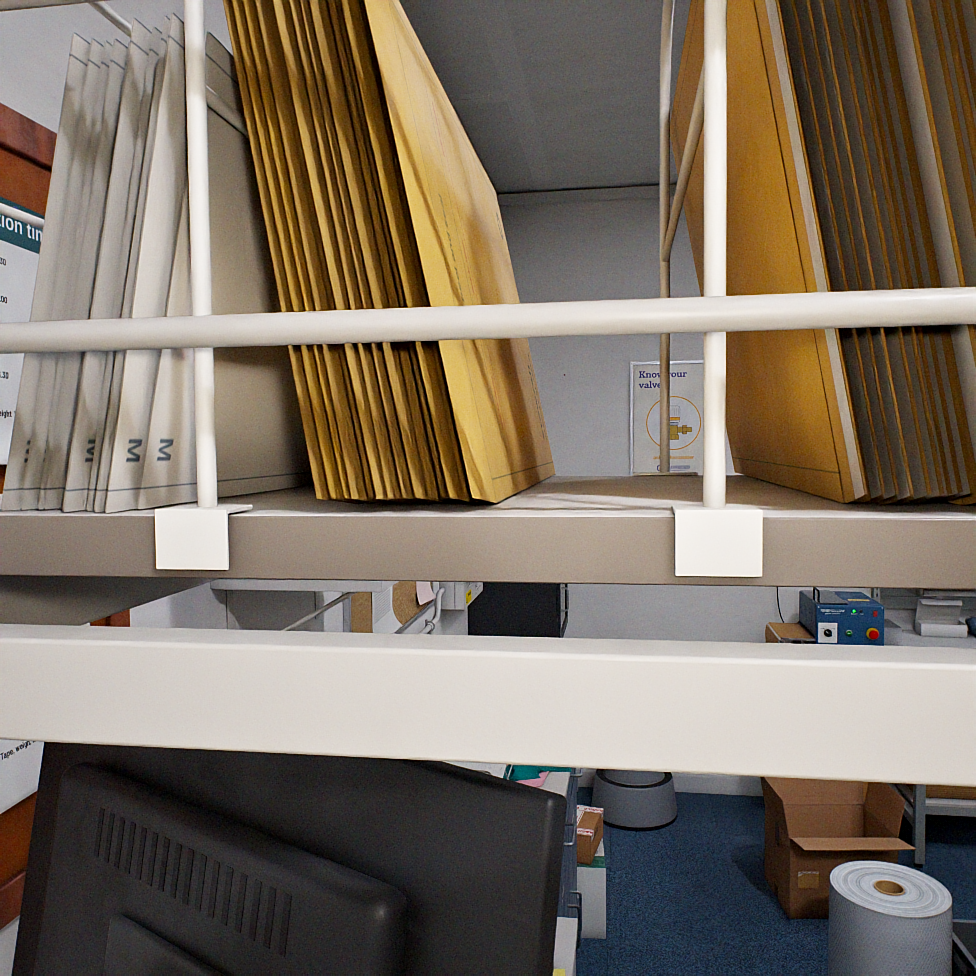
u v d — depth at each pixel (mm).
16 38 998
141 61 352
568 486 537
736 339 562
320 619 1997
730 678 272
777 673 270
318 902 432
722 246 312
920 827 3716
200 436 347
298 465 546
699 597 4510
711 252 313
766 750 271
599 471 4558
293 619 1833
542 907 388
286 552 337
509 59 2957
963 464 323
